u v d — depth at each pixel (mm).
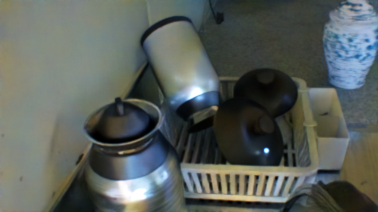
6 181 473
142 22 896
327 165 790
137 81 855
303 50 1257
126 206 535
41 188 547
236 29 1445
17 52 482
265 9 1594
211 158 844
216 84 824
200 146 854
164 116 847
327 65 1055
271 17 1516
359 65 984
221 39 1381
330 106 920
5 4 454
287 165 828
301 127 833
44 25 534
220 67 1208
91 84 678
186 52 817
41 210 549
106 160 527
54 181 579
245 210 737
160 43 830
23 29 491
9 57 468
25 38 496
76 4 613
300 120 862
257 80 865
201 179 757
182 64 809
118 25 772
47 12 539
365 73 1016
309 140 734
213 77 820
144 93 902
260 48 1295
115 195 530
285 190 714
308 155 731
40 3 522
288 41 1323
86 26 649
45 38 539
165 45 825
